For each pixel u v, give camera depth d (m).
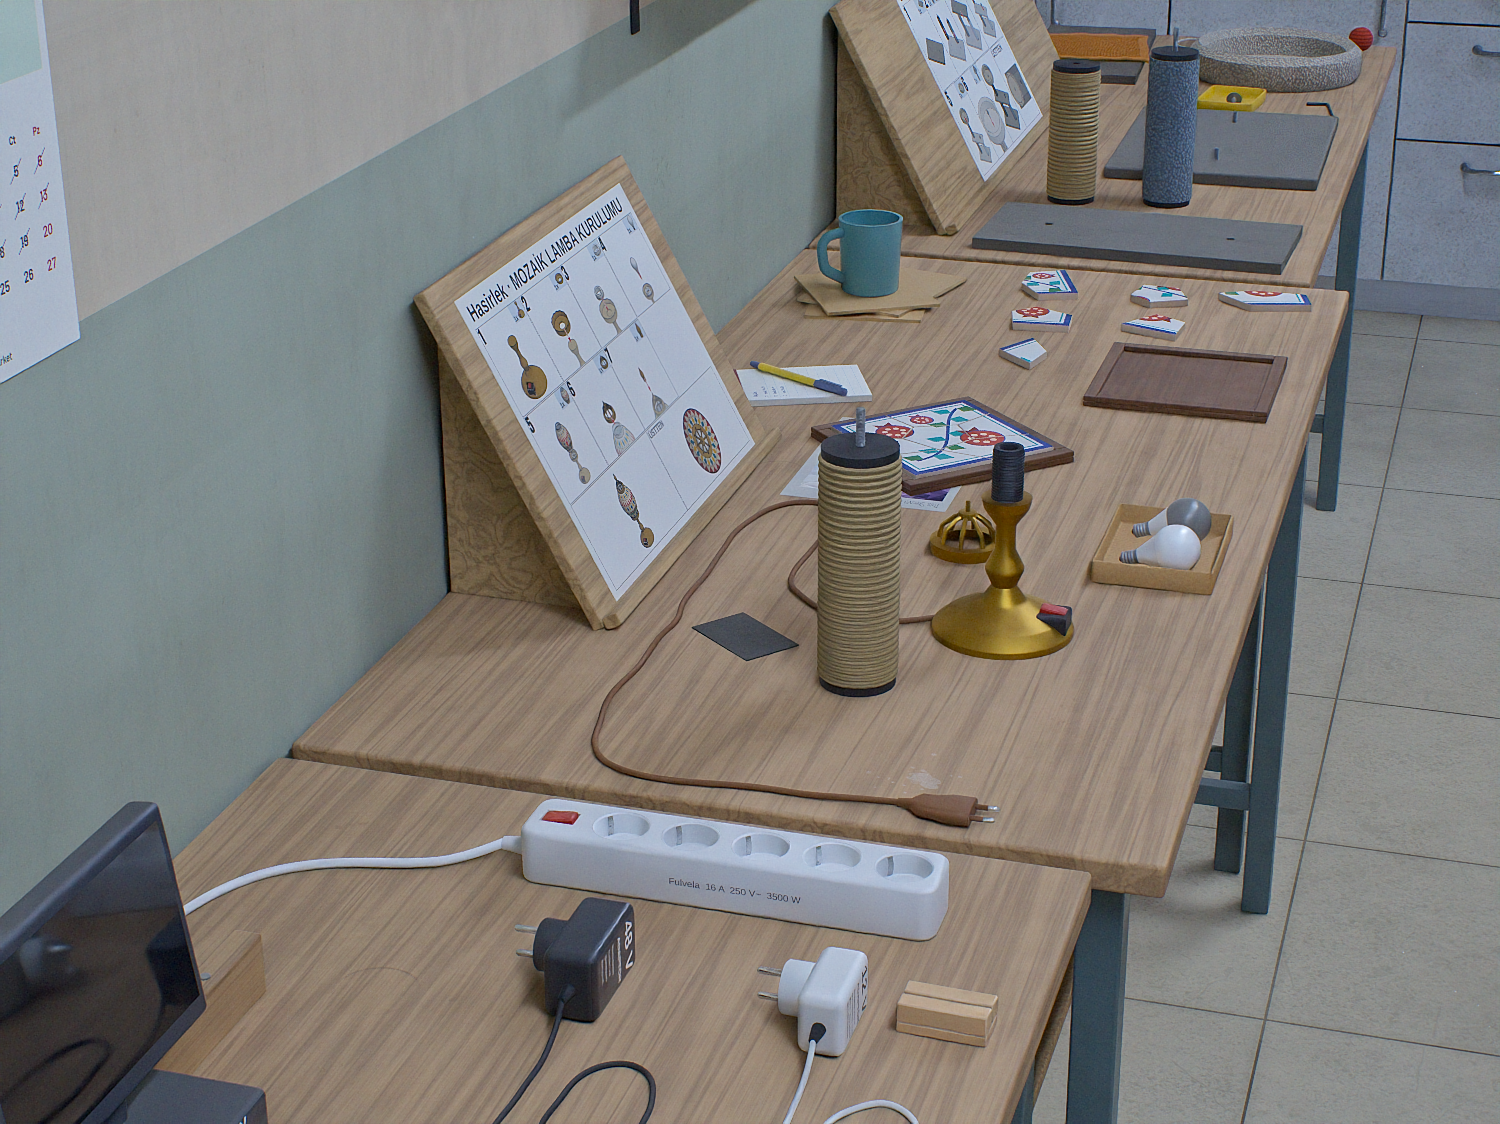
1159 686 2.148
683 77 2.837
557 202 2.459
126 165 1.732
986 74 3.820
